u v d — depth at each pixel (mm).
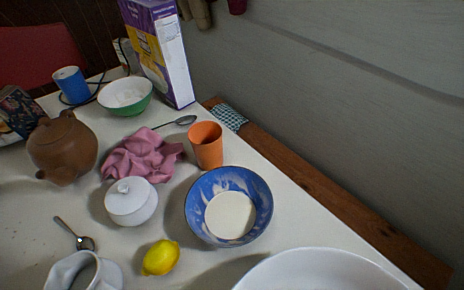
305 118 848
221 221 452
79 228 465
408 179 643
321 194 832
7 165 587
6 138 646
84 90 744
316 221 457
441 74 472
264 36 809
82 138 507
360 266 322
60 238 452
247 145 600
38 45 996
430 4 440
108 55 1423
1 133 661
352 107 676
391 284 304
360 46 572
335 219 458
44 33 992
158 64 628
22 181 551
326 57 663
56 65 1060
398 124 592
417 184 628
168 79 630
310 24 650
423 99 517
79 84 722
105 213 486
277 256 328
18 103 526
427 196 622
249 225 445
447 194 581
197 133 533
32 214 491
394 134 614
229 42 980
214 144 483
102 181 542
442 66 465
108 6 1284
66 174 479
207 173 475
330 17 595
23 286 406
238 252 424
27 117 536
